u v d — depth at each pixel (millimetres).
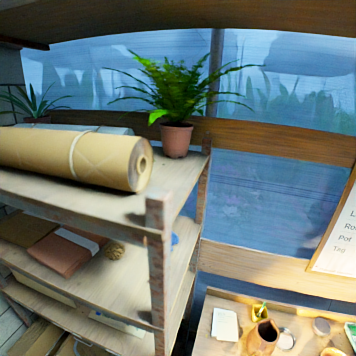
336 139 613
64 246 631
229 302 1023
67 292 509
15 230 685
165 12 423
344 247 750
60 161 384
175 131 591
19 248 634
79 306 764
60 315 717
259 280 976
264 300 973
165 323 430
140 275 583
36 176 464
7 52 769
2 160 456
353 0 276
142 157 389
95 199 378
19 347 817
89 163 363
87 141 374
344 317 859
